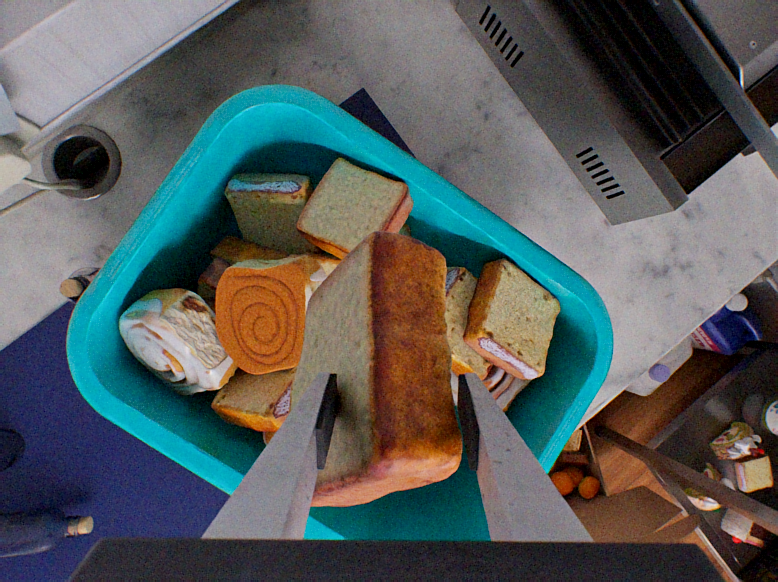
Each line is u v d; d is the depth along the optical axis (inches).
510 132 23.04
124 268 15.74
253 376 17.44
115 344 16.99
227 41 21.69
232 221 20.51
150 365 16.72
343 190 17.14
